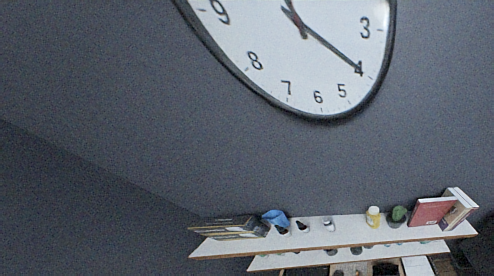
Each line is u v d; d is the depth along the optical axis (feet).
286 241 1.811
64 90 0.806
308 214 2.132
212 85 0.857
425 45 0.818
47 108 0.860
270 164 1.351
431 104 1.077
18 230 0.891
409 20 0.738
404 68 0.891
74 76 0.768
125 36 0.683
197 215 1.851
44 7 0.602
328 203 1.961
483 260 2.921
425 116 1.145
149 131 1.018
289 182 1.565
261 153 1.250
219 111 0.967
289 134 1.143
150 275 1.409
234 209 1.843
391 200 2.071
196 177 1.379
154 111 0.928
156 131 1.023
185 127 1.022
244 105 0.955
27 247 0.910
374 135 1.229
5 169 0.872
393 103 1.044
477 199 2.321
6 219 0.864
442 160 1.549
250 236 1.758
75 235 1.064
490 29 0.795
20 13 0.607
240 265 2.403
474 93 1.049
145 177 1.318
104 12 0.626
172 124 0.999
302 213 2.092
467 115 1.176
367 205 2.109
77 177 1.091
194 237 1.797
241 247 1.716
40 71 0.741
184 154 1.182
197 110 0.949
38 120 0.901
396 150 1.379
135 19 0.649
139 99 0.872
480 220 3.071
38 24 0.632
